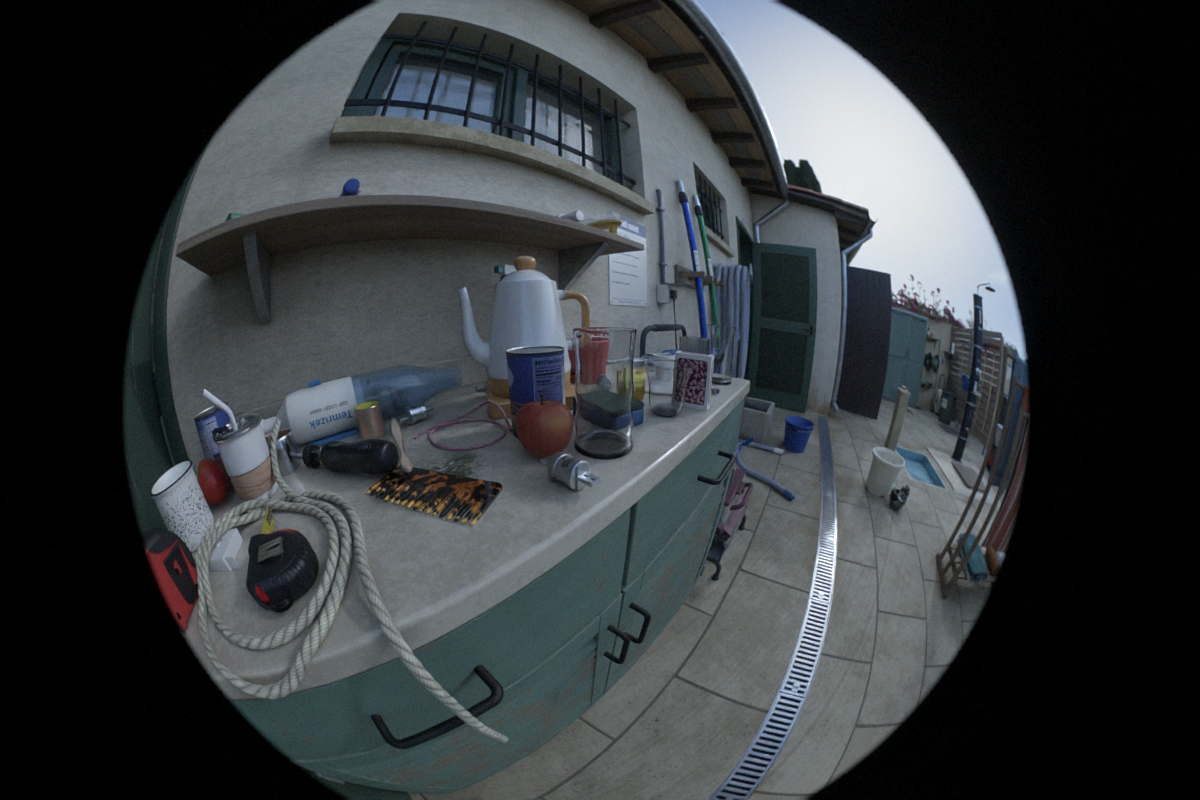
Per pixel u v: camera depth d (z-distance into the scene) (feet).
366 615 0.384
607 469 0.999
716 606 2.917
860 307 7.955
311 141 0.698
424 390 1.918
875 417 8.285
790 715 1.077
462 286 2.014
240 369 0.899
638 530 1.095
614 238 2.184
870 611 1.786
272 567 0.317
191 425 0.576
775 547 3.693
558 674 0.977
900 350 9.600
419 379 1.873
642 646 2.079
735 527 3.444
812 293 8.098
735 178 7.022
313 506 0.635
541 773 1.012
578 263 2.477
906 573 1.905
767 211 8.600
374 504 0.752
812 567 3.051
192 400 0.577
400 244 1.563
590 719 1.671
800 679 1.483
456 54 1.199
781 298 9.086
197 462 0.615
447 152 1.518
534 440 0.993
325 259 1.201
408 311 1.757
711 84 2.922
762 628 2.390
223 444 0.456
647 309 3.972
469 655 0.552
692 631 2.628
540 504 0.815
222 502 0.497
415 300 1.773
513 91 1.928
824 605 2.333
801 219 7.688
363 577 0.425
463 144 1.504
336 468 0.867
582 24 1.466
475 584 0.529
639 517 1.068
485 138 1.560
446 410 1.630
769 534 4.013
